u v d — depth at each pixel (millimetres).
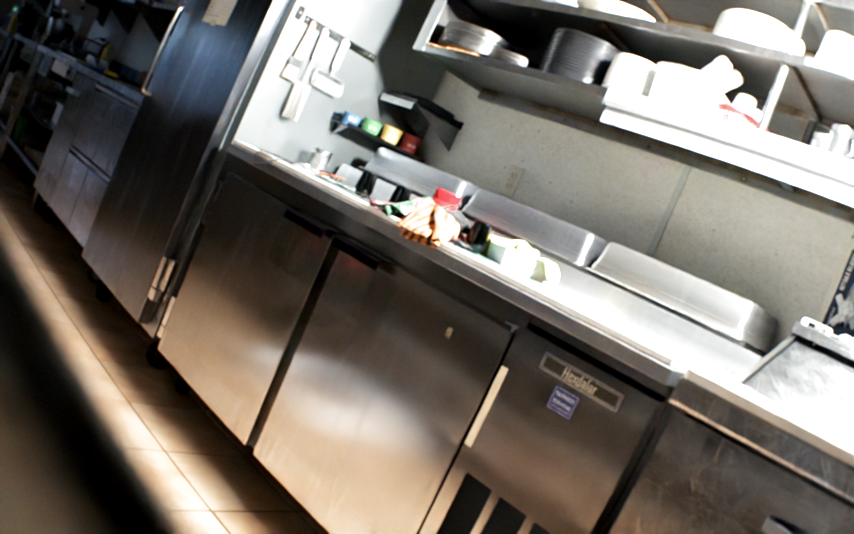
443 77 3063
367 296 1871
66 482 140
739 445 1183
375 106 2862
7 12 7609
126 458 140
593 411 1409
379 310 1834
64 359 169
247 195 2318
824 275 1926
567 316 1483
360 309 1877
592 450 1391
